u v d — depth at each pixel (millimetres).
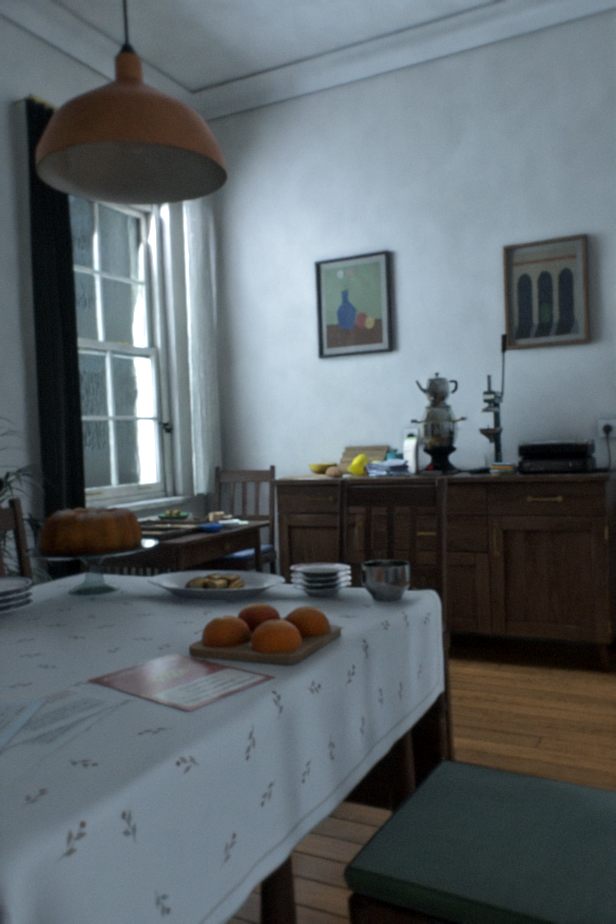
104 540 1607
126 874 700
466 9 3794
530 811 1205
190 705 926
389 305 4142
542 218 3789
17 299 3483
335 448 4346
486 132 3893
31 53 3605
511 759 2520
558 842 1117
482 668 3486
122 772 752
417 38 3967
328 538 3884
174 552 3230
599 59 3647
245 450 4615
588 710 2927
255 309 4540
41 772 762
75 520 1606
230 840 843
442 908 999
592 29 3656
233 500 4490
